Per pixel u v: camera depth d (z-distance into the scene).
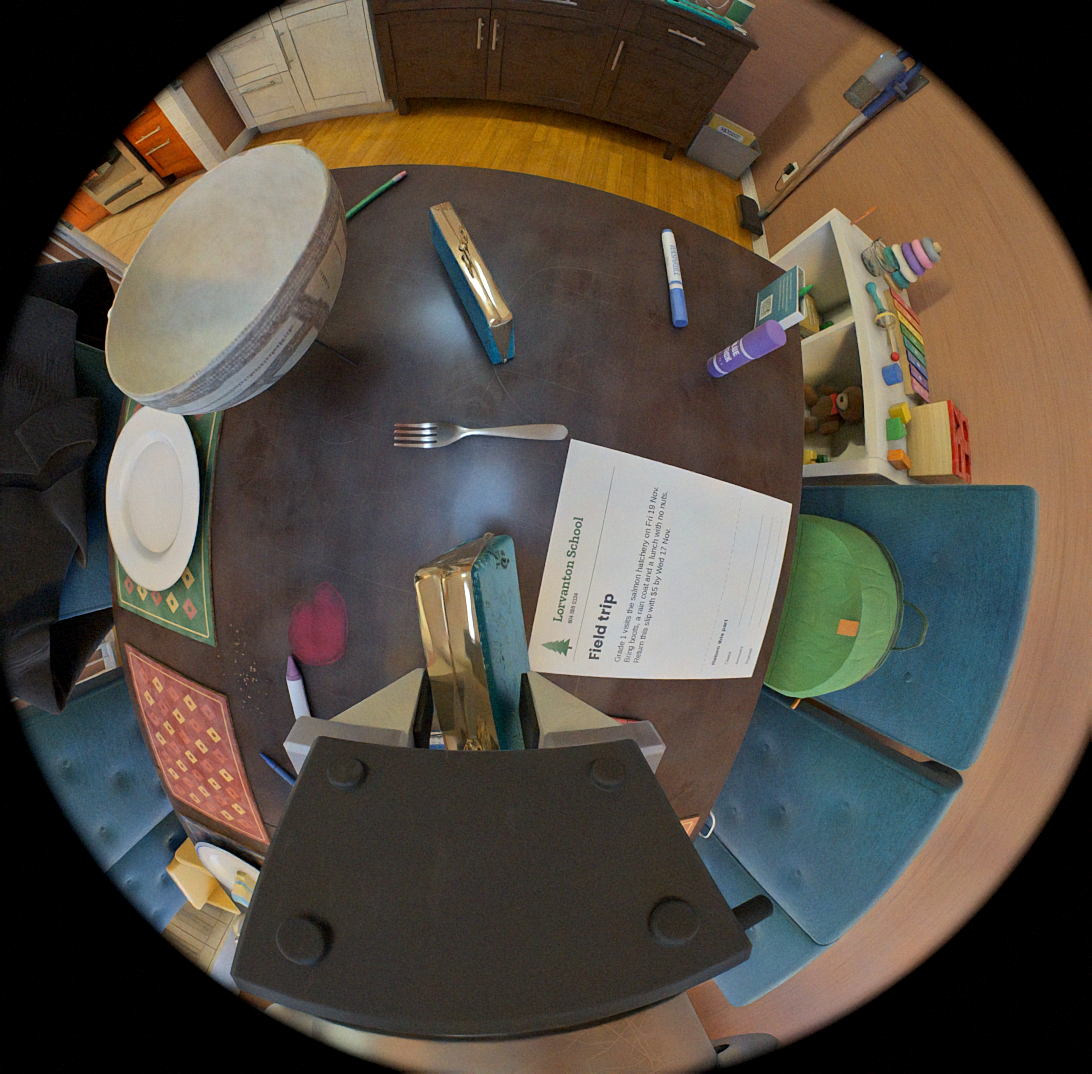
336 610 0.264
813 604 0.364
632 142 1.070
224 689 0.237
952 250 0.325
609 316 0.301
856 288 0.455
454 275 0.242
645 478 0.311
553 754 0.050
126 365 0.090
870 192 0.509
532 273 0.286
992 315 0.280
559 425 0.294
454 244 0.215
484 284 0.221
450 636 0.094
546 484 0.296
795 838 0.367
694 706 0.332
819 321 0.835
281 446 0.250
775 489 0.341
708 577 0.327
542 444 0.294
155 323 0.111
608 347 0.302
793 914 0.269
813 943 0.193
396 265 0.262
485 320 0.225
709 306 0.321
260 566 0.249
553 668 0.300
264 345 0.116
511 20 0.394
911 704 0.298
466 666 0.092
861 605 0.290
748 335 0.250
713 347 0.323
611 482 0.305
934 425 0.402
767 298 0.313
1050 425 0.191
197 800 0.209
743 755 0.583
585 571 0.304
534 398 0.291
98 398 0.195
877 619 0.280
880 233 0.537
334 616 0.264
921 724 0.270
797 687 0.353
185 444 0.208
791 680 0.367
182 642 0.225
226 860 0.205
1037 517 0.170
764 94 0.672
